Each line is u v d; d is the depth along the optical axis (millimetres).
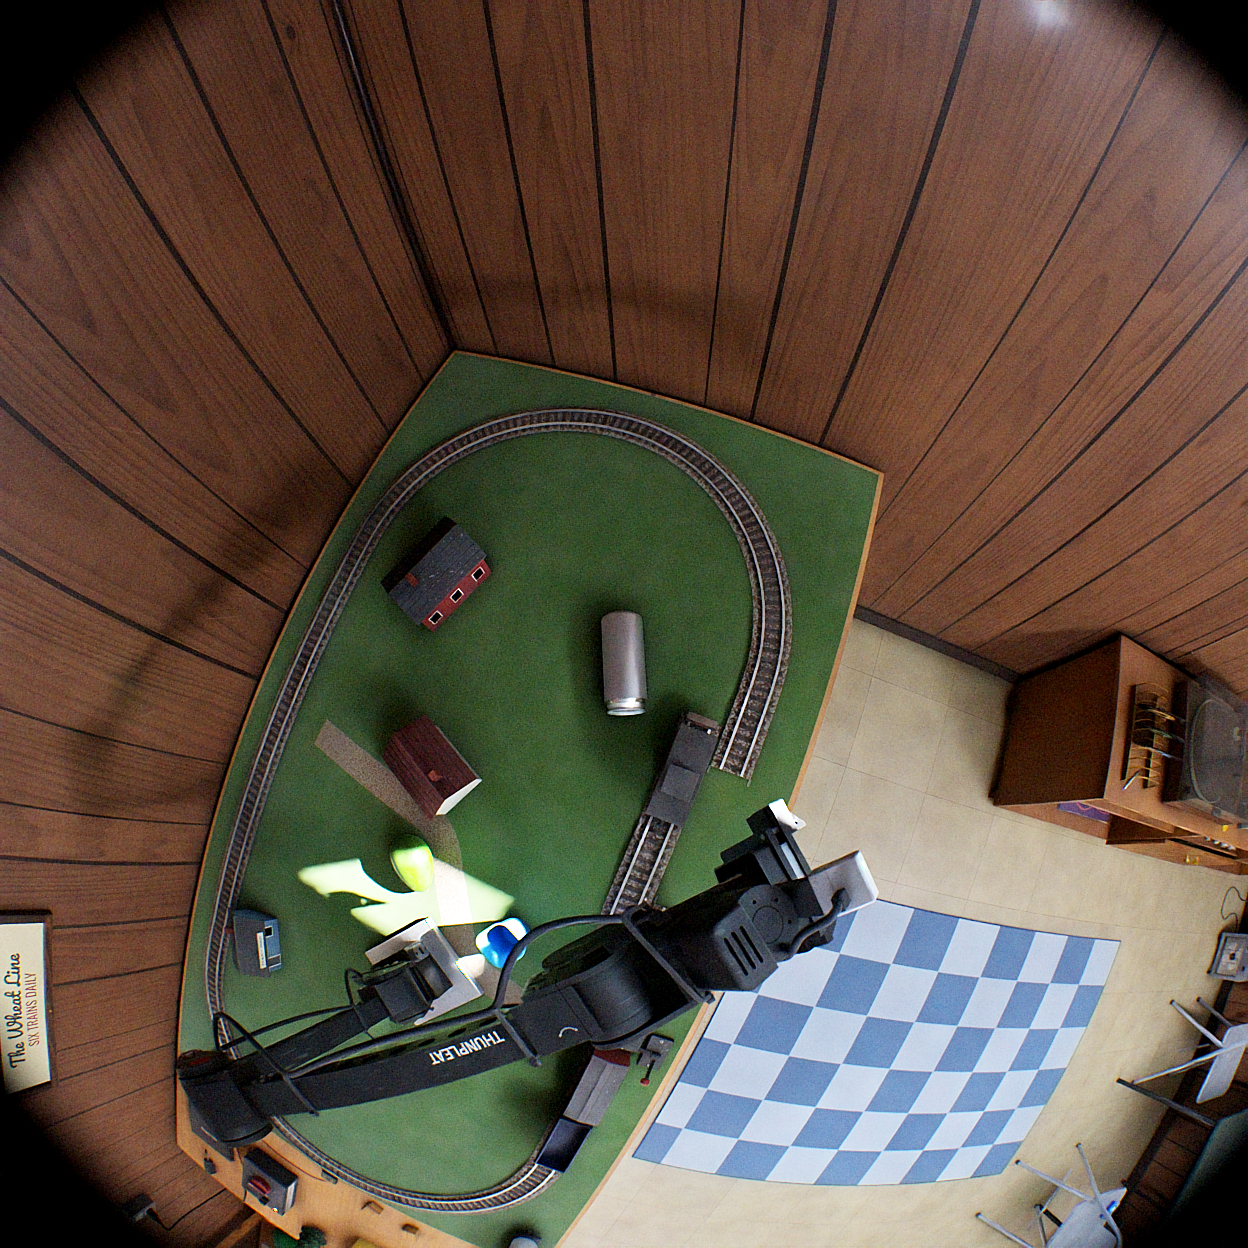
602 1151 619
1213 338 348
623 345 1002
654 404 1072
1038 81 226
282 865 787
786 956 299
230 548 748
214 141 311
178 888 713
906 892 1441
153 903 631
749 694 881
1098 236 367
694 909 336
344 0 269
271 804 823
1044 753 1278
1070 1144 914
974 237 491
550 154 600
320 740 864
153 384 463
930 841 1489
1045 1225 695
